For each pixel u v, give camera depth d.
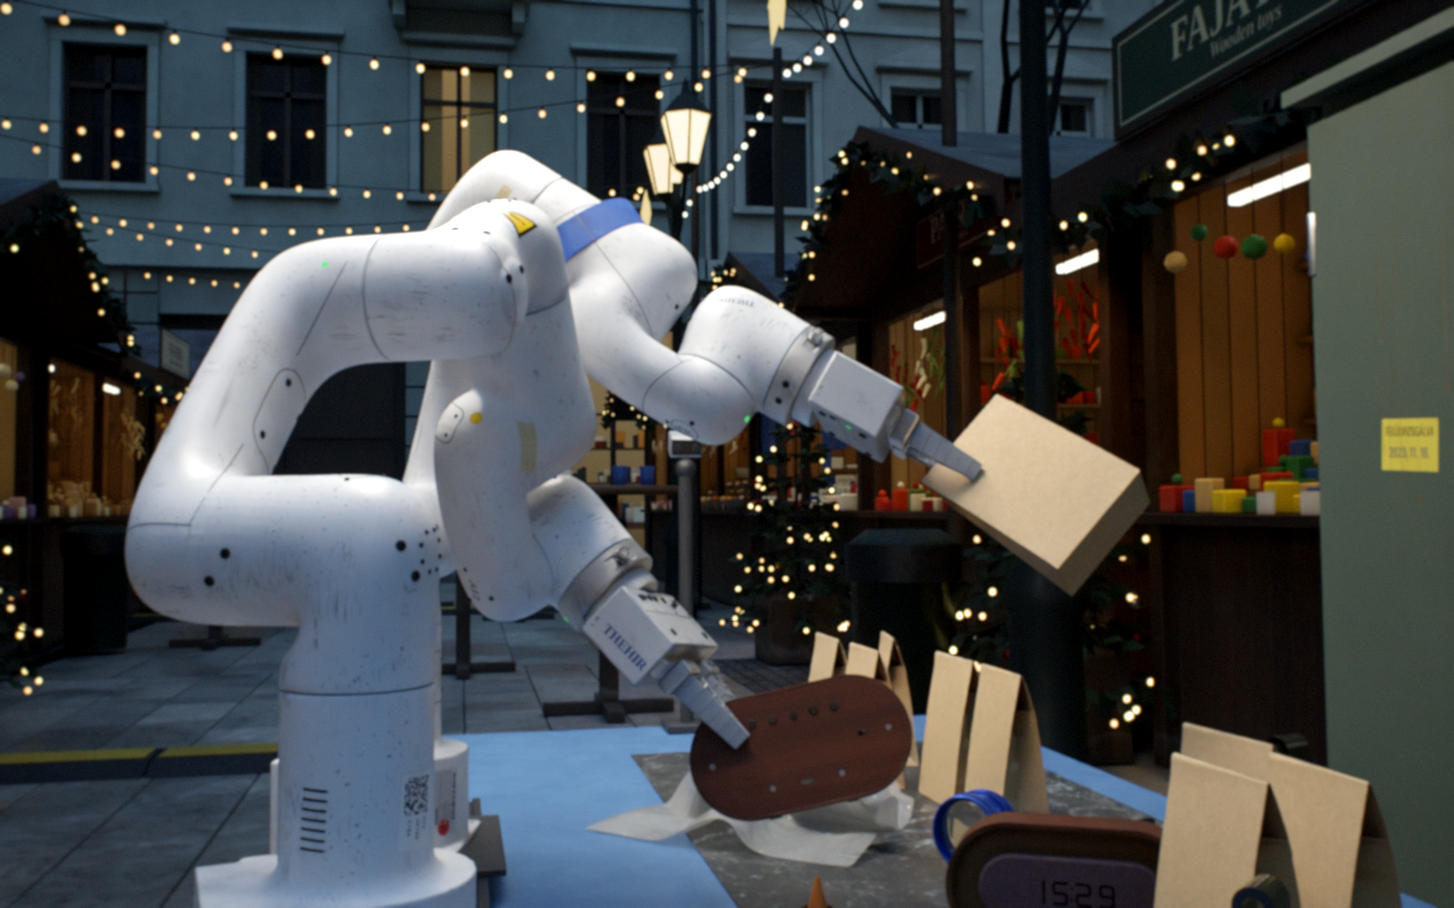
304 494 0.688
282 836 0.676
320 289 0.817
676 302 1.036
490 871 0.986
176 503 0.701
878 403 0.954
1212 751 0.874
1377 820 0.717
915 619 5.158
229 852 3.930
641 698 6.996
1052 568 0.953
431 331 0.810
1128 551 5.256
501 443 0.905
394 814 0.672
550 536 0.966
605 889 1.023
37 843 4.054
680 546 1.751
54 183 7.986
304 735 0.668
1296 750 0.994
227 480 0.714
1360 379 1.227
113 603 9.310
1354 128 1.236
